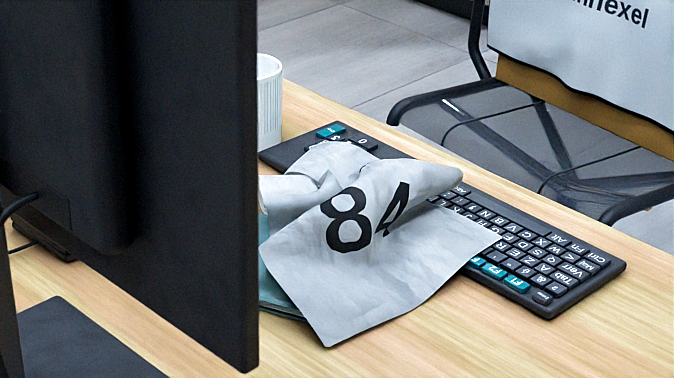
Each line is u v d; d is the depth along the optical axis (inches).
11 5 29.13
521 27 81.04
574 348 42.85
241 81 25.42
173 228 29.48
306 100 60.70
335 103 60.50
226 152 26.64
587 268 46.15
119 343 41.35
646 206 70.00
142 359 40.62
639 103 75.20
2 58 30.47
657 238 105.03
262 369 41.20
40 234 47.12
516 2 80.69
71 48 27.75
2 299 34.78
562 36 78.08
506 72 84.36
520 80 83.47
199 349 42.08
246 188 26.85
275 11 151.30
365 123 58.57
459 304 45.06
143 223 30.48
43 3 27.96
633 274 47.29
